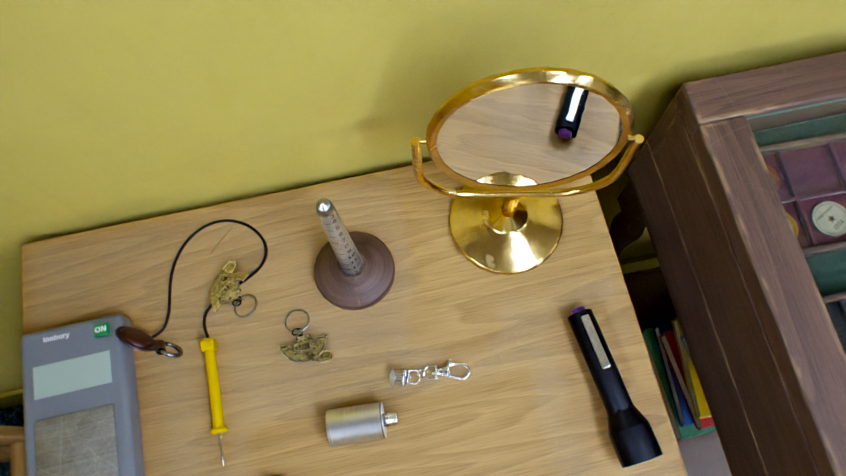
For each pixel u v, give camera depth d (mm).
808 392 529
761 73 622
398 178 704
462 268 672
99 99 506
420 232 685
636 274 1225
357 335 652
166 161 615
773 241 570
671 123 661
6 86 469
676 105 643
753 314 582
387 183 702
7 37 425
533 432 620
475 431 621
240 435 623
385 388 635
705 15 577
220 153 622
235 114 565
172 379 641
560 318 654
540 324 652
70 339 624
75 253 683
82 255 682
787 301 553
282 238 685
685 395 1089
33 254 683
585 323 623
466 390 633
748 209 579
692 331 718
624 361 640
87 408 604
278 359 645
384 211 692
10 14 407
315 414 628
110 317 631
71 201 648
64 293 669
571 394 631
